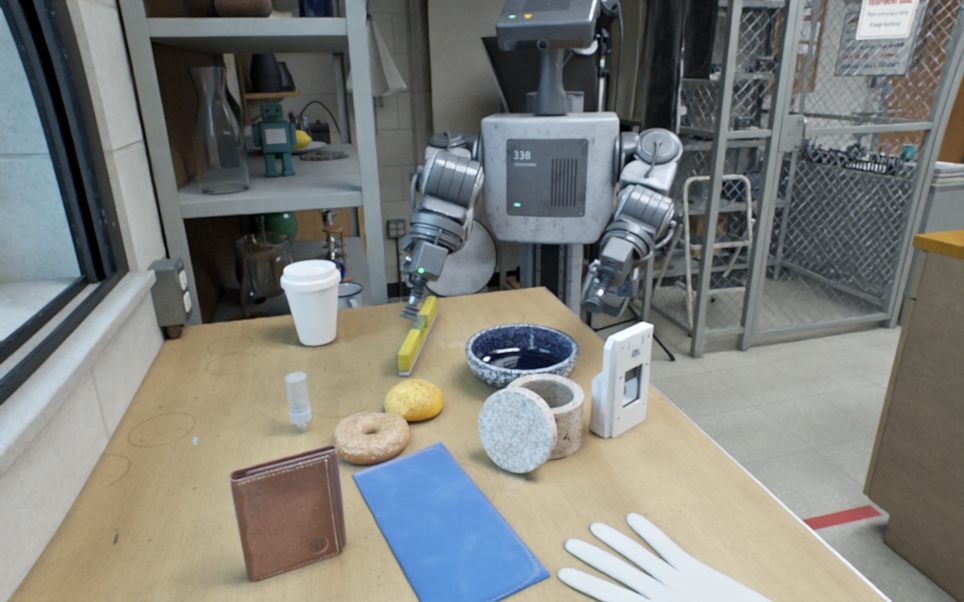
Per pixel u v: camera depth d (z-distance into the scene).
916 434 1.576
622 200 0.834
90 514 0.598
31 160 0.822
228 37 0.999
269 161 1.276
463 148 1.296
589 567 0.523
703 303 2.726
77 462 0.635
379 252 1.149
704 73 2.516
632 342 0.679
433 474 0.643
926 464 1.562
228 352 0.944
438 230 0.706
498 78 2.704
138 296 0.820
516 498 0.609
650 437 0.705
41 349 0.608
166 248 1.068
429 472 0.646
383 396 0.805
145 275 0.879
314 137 2.936
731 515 0.580
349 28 1.012
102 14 0.861
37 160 0.823
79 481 0.636
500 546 0.544
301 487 0.505
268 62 2.328
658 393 0.800
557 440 0.659
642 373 0.710
